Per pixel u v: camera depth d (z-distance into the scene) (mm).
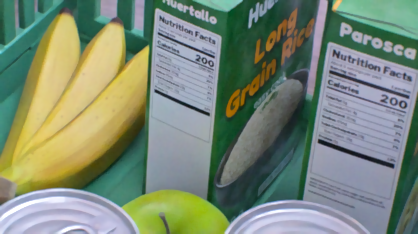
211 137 647
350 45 573
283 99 712
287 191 752
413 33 558
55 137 719
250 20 622
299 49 704
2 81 791
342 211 633
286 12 662
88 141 727
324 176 625
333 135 607
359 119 594
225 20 600
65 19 775
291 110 732
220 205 688
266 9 635
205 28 609
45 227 566
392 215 621
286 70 697
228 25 601
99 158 730
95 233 563
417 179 646
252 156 702
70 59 766
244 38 624
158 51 634
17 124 739
